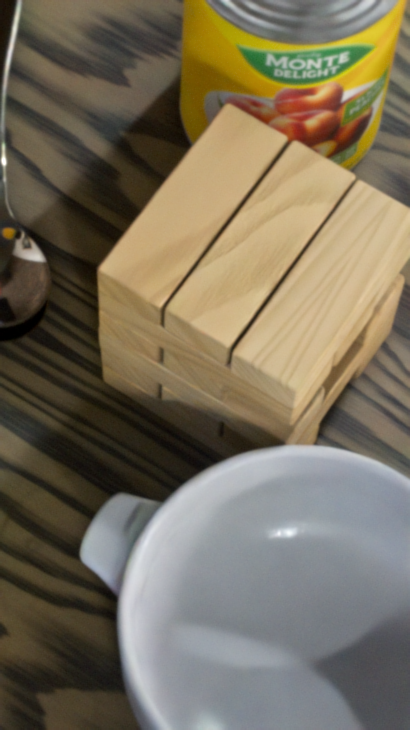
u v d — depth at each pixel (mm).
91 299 709
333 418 693
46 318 706
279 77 656
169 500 622
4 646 657
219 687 645
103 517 630
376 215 626
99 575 625
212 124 638
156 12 759
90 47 752
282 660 649
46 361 699
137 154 734
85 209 724
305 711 643
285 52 642
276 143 635
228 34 646
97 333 704
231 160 632
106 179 729
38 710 648
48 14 758
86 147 735
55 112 740
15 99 742
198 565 657
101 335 659
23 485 680
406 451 689
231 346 607
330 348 609
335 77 659
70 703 650
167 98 744
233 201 626
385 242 622
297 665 649
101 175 730
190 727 635
